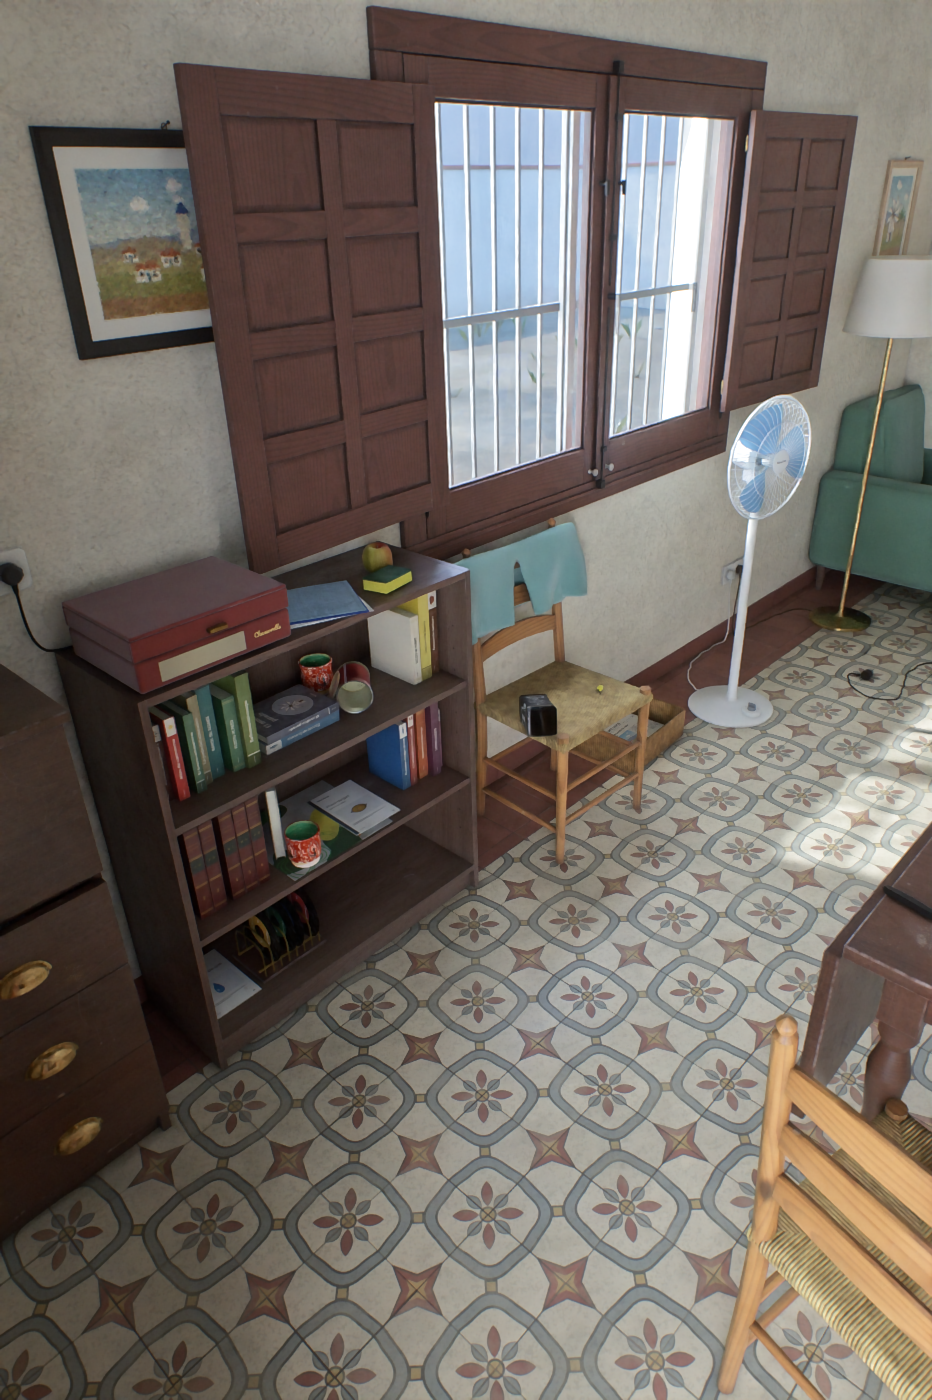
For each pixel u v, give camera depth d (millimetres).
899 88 3822
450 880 2655
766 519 4195
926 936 1475
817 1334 1668
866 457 4013
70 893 1683
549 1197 1906
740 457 3203
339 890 2628
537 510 2906
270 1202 1911
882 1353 1242
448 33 2119
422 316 2261
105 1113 1888
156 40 1695
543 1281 1760
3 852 1541
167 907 2030
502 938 2569
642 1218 1863
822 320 3727
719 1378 1586
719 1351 1647
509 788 3213
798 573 4661
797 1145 1211
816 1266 1343
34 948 1643
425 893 2608
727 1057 2201
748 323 3396
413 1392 1602
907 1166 1028
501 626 2795
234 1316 1718
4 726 1489
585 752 3377
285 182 1861
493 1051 2233
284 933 2369
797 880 2754
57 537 1853
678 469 3457
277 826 2226
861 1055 2197
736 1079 2147
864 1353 1254
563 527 2901
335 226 1984
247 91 1739
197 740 1943
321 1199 1914
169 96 1743
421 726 2501
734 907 2657
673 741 3440
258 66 1848
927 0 3759
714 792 3163
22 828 1553
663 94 2728
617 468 3165
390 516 2378
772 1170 1284
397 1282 1765
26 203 1625
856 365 4378
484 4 2195
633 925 2602
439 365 2356
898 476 4438
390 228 2103
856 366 4381
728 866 2818
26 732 1490
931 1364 1228
